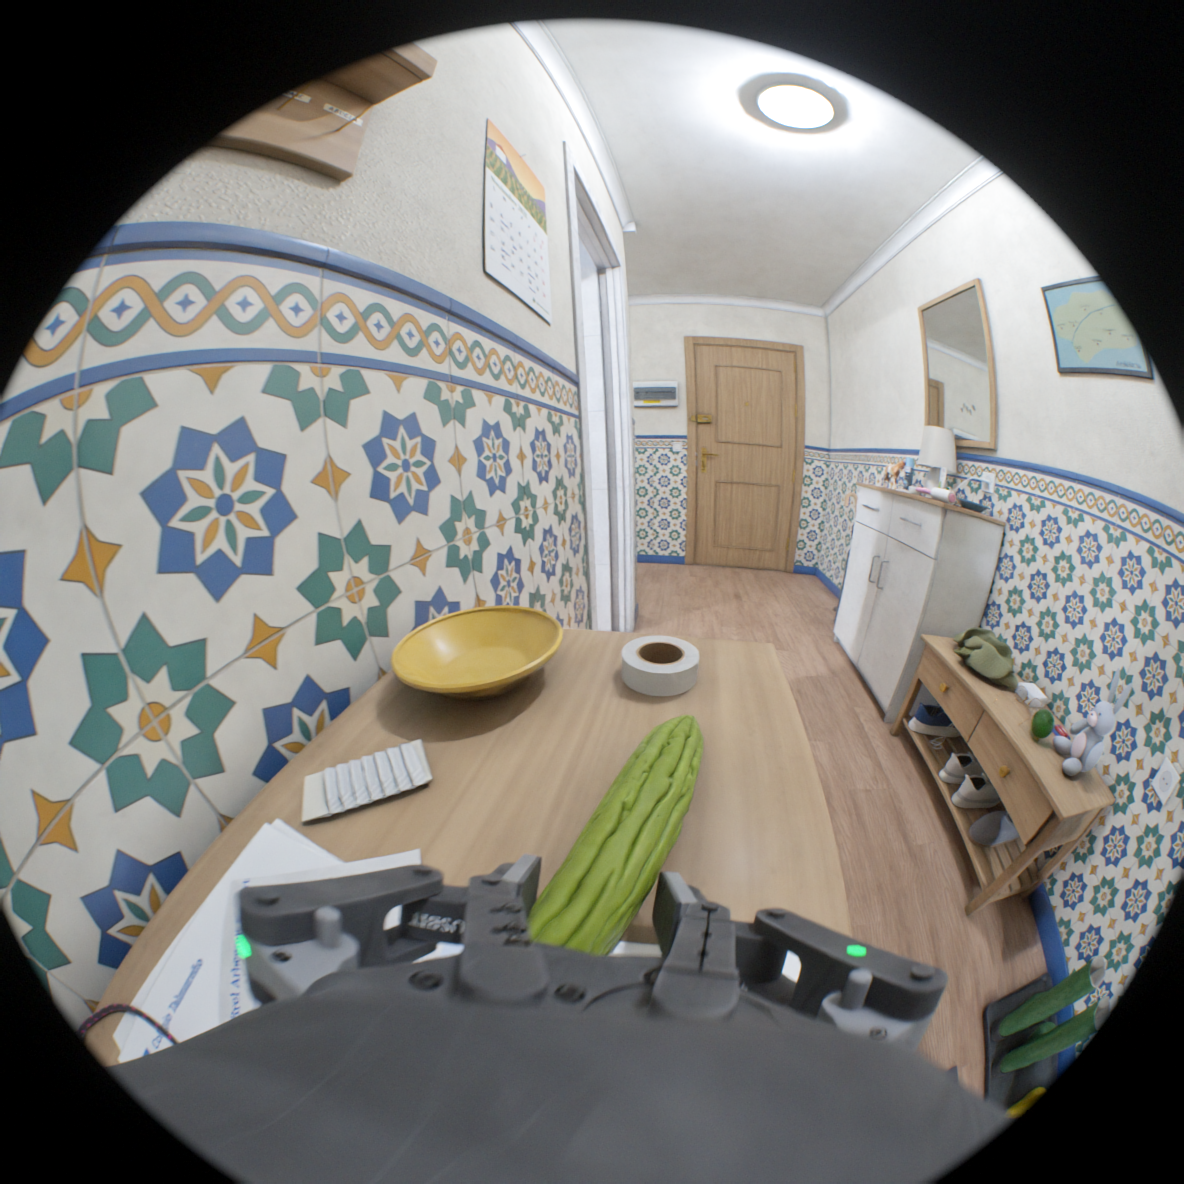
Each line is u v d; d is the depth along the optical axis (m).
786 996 0.059
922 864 0.718
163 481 0.107
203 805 0.147
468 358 0.379
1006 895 0.451
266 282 0.109
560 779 0.204
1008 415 0.592
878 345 1.366
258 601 0.195
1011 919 0.410
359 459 0.264
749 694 0.264
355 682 0.297
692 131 0.383
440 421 0.361
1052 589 0.564
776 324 2.120
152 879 0.093
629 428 1.631
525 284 0.456
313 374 0.190
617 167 0.689
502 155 0.235
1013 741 0.526
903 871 0.723
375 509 0.297
